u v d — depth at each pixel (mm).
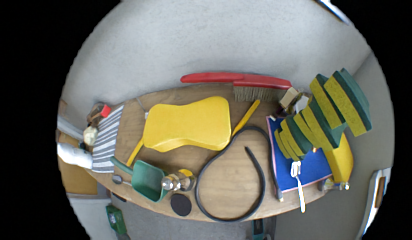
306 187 179
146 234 608
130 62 145
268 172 196
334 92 57
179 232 694
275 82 206
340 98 52
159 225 698
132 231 570
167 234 663
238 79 202
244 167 201
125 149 208
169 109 188
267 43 153
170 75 231
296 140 136
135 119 241
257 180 191
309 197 168
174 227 713
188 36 136
